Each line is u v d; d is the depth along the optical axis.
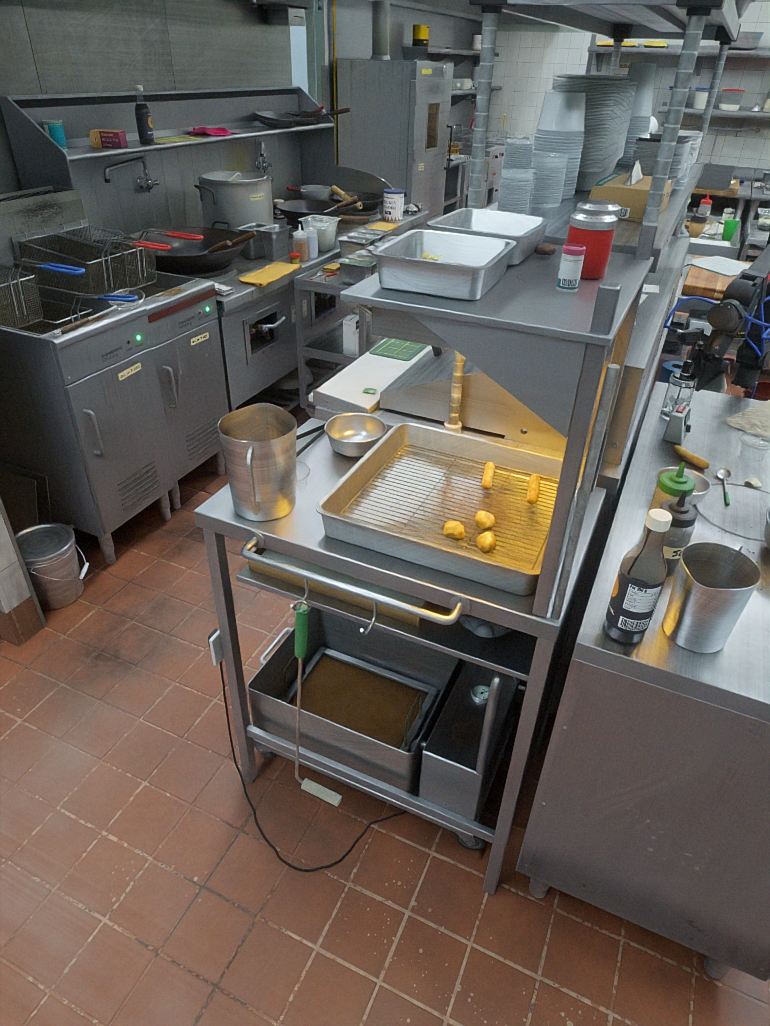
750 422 1.769
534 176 1.463
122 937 1.492
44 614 2.334
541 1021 1.384
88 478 2.318
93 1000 1.391
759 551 1.297
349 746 1.607
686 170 1.773
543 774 1.283
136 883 1.590
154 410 2.507
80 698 2.037
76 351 2.108
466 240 1.038
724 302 1.596
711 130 5.492
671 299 1.992
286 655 1.844
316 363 4.311
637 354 1.415
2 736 1.918
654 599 1.027
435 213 6.221
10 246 2.497
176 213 3.650
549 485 1.394
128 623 2.311
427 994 1.419
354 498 1.329
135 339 2.325
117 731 1.942
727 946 1.315
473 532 1.253
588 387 0.865
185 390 2.671
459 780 1.533
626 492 1.464
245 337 2.958
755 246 5.302
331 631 1.994
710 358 1.676
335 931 1.516
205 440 2.877
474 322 0.877
